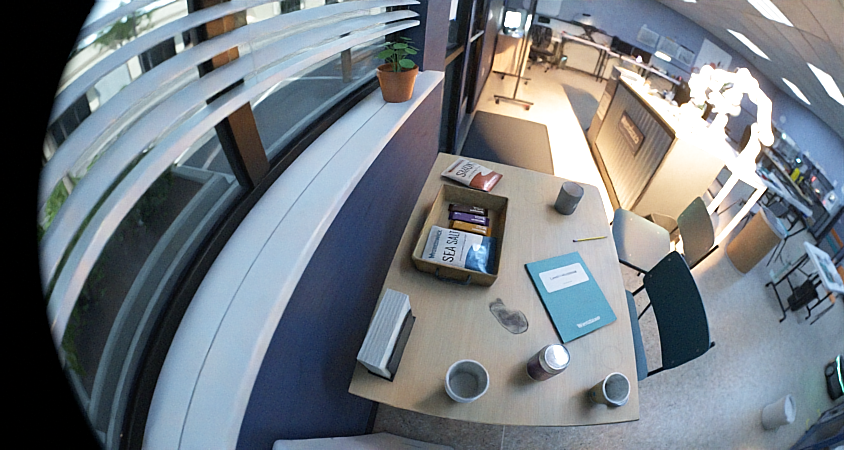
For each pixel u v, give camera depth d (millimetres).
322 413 479
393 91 604
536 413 482
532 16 2462
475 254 706
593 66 5949
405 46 538
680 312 760
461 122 2838
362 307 748
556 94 4181
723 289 1748
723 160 1407
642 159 1823
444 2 812
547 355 470
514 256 776
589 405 499
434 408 466
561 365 458
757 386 1079
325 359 514
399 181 922
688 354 641
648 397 1123
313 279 452
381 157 704
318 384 473
